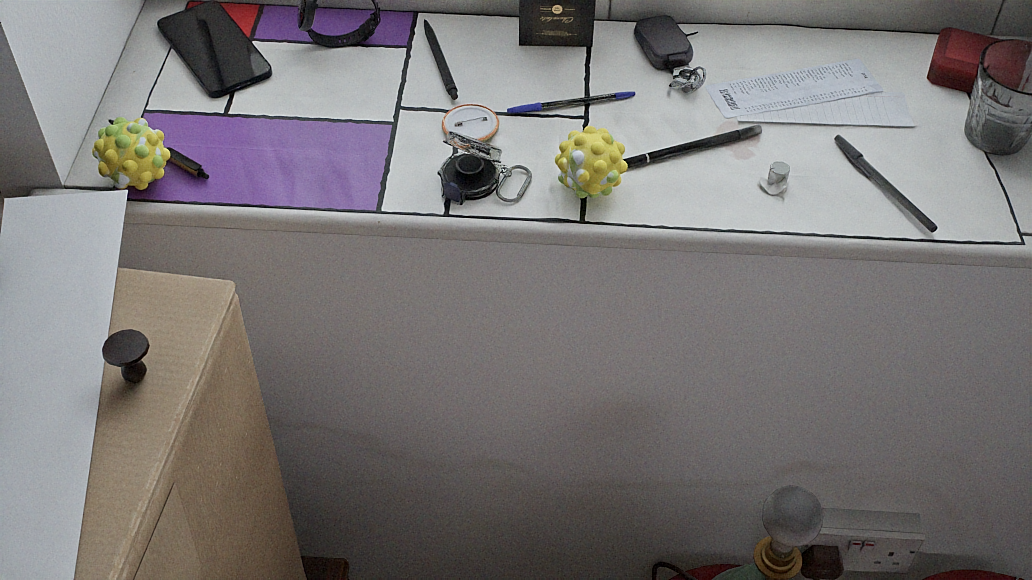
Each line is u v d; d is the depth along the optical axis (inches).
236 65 49.34
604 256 46.41
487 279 47.78
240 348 40.86
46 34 43.23
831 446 54.94
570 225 44.09
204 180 45.36
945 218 44.50
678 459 56.44
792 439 54.71
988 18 51.42
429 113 48.06
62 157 45.09
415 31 51.64
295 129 47.33
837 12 51.58
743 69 50.17
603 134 43.70
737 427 54.27
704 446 55.53
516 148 46.76
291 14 52.31
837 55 50.86
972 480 56.29
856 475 56.56
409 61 50.25
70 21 45.24
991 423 52.93
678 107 48.46
